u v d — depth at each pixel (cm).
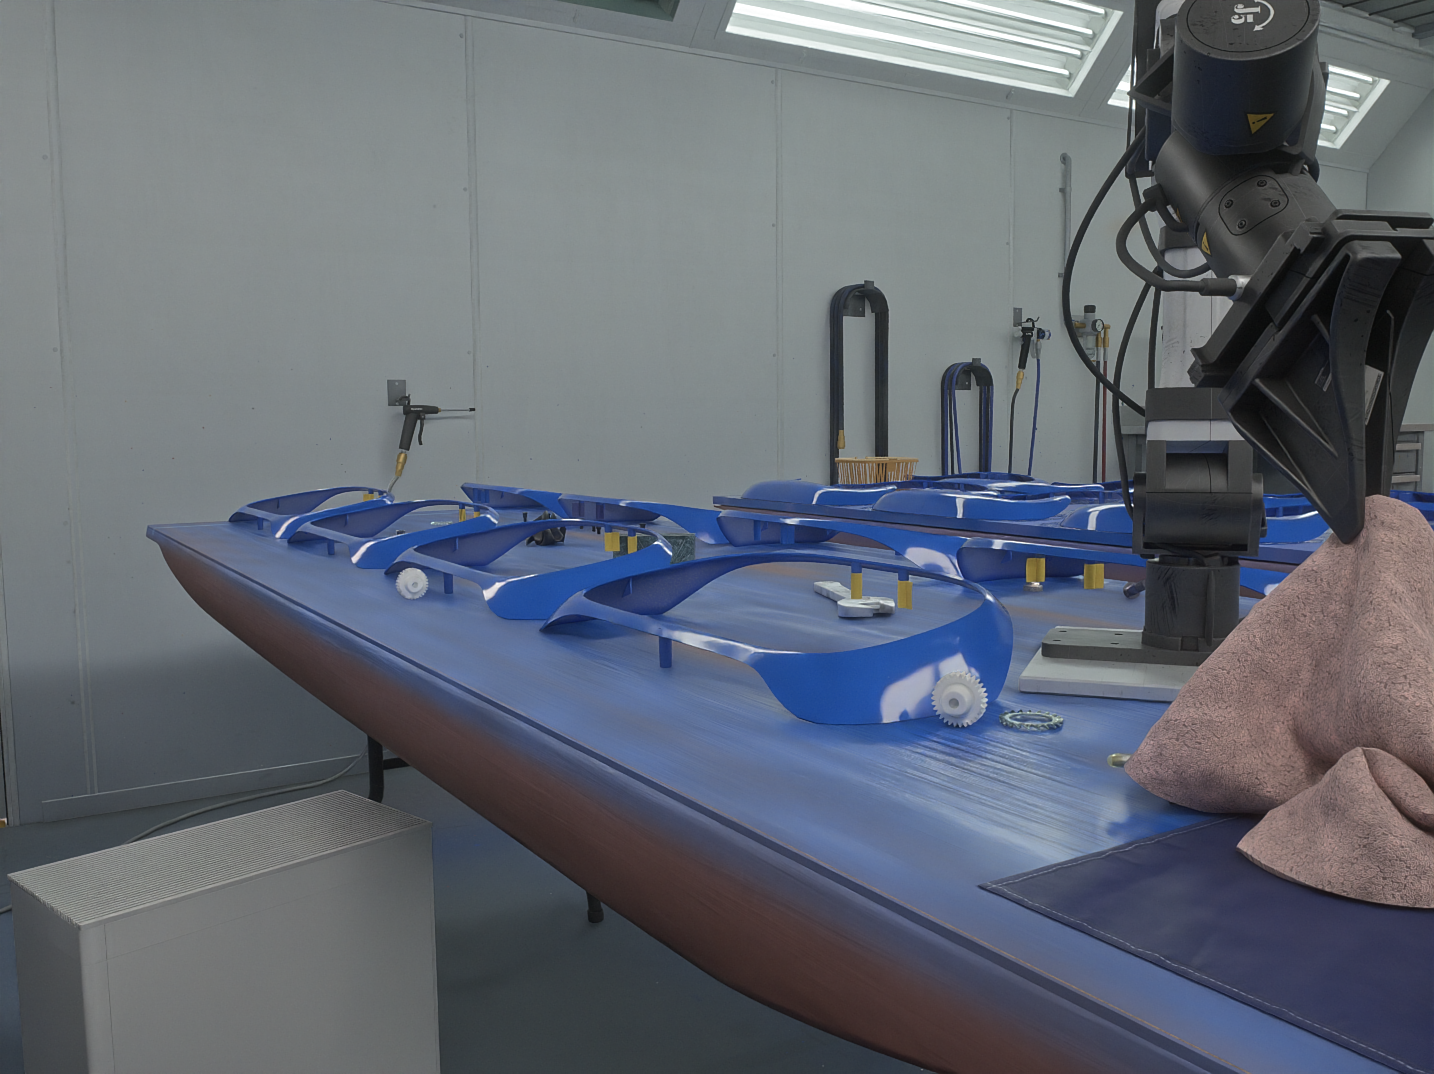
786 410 396.5
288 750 321.3
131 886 135.5
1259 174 55.0
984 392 436.3
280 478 315.0
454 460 339.1
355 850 148.6
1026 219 445.8
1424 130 533.1
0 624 283.7
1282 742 54.0
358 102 317.8
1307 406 53.2
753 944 54.5
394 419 329.4
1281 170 55.7
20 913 137.2
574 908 238.1
